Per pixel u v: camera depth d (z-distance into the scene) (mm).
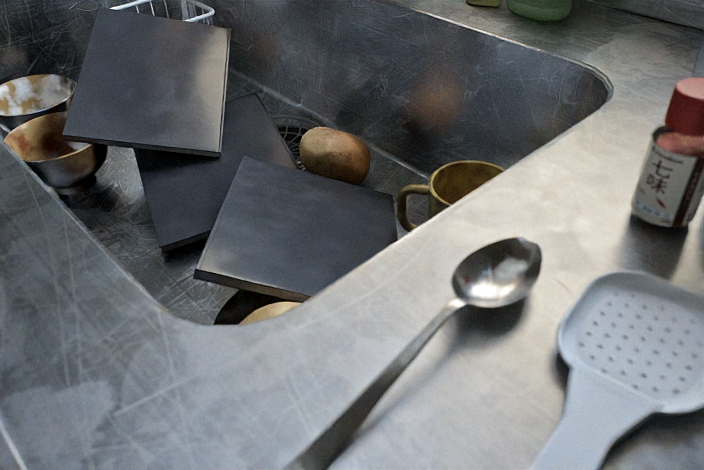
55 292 337
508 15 612
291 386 283
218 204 663
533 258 327
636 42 550
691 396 265
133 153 796
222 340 305
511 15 612
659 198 340
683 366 277
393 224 625
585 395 262
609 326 297
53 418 276
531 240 353
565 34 571
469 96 632
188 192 682
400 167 745
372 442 259
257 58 904
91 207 709
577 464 239
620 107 464
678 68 507
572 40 560
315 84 823
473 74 616
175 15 983
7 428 273
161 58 780
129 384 288
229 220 539
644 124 444
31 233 378
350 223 600
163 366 295
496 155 637
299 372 288
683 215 343
